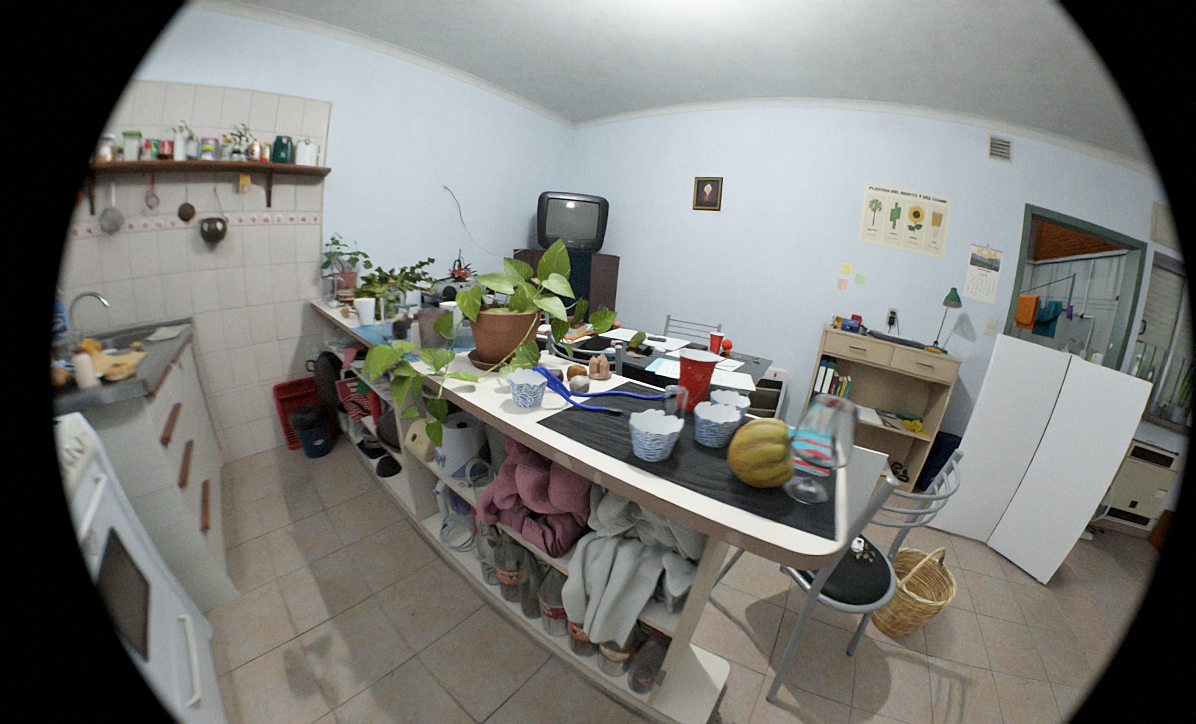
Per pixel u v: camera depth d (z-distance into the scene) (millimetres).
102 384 331
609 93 2243
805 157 1990
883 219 1810
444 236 2255
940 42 858
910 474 1808
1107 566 759
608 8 1243
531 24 1375
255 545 882
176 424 639
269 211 1227
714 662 783
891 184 1721
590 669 753
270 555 875
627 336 1930
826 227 2039
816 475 446
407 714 566
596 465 440
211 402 1147
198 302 1016
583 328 1888
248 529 935
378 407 1364
